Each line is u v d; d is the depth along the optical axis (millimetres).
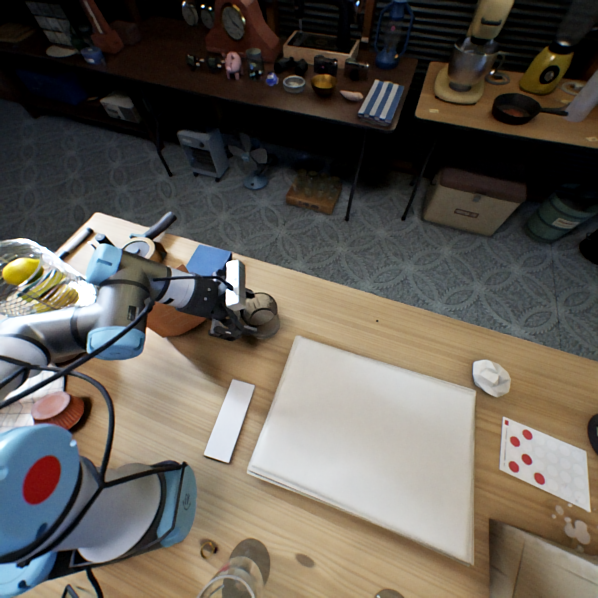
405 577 452
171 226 1949
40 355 325
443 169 1713
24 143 2401
